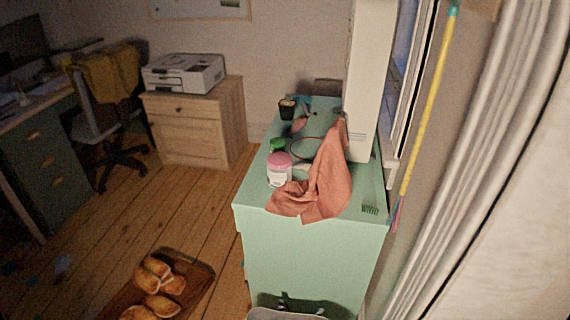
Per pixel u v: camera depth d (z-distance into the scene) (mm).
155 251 1457
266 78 2081
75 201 1685
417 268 500
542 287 366
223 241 1568
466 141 371
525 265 339
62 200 1585
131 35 2087
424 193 574
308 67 1971
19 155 1286
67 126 1736
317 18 1776
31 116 1334
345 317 1093
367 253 838
